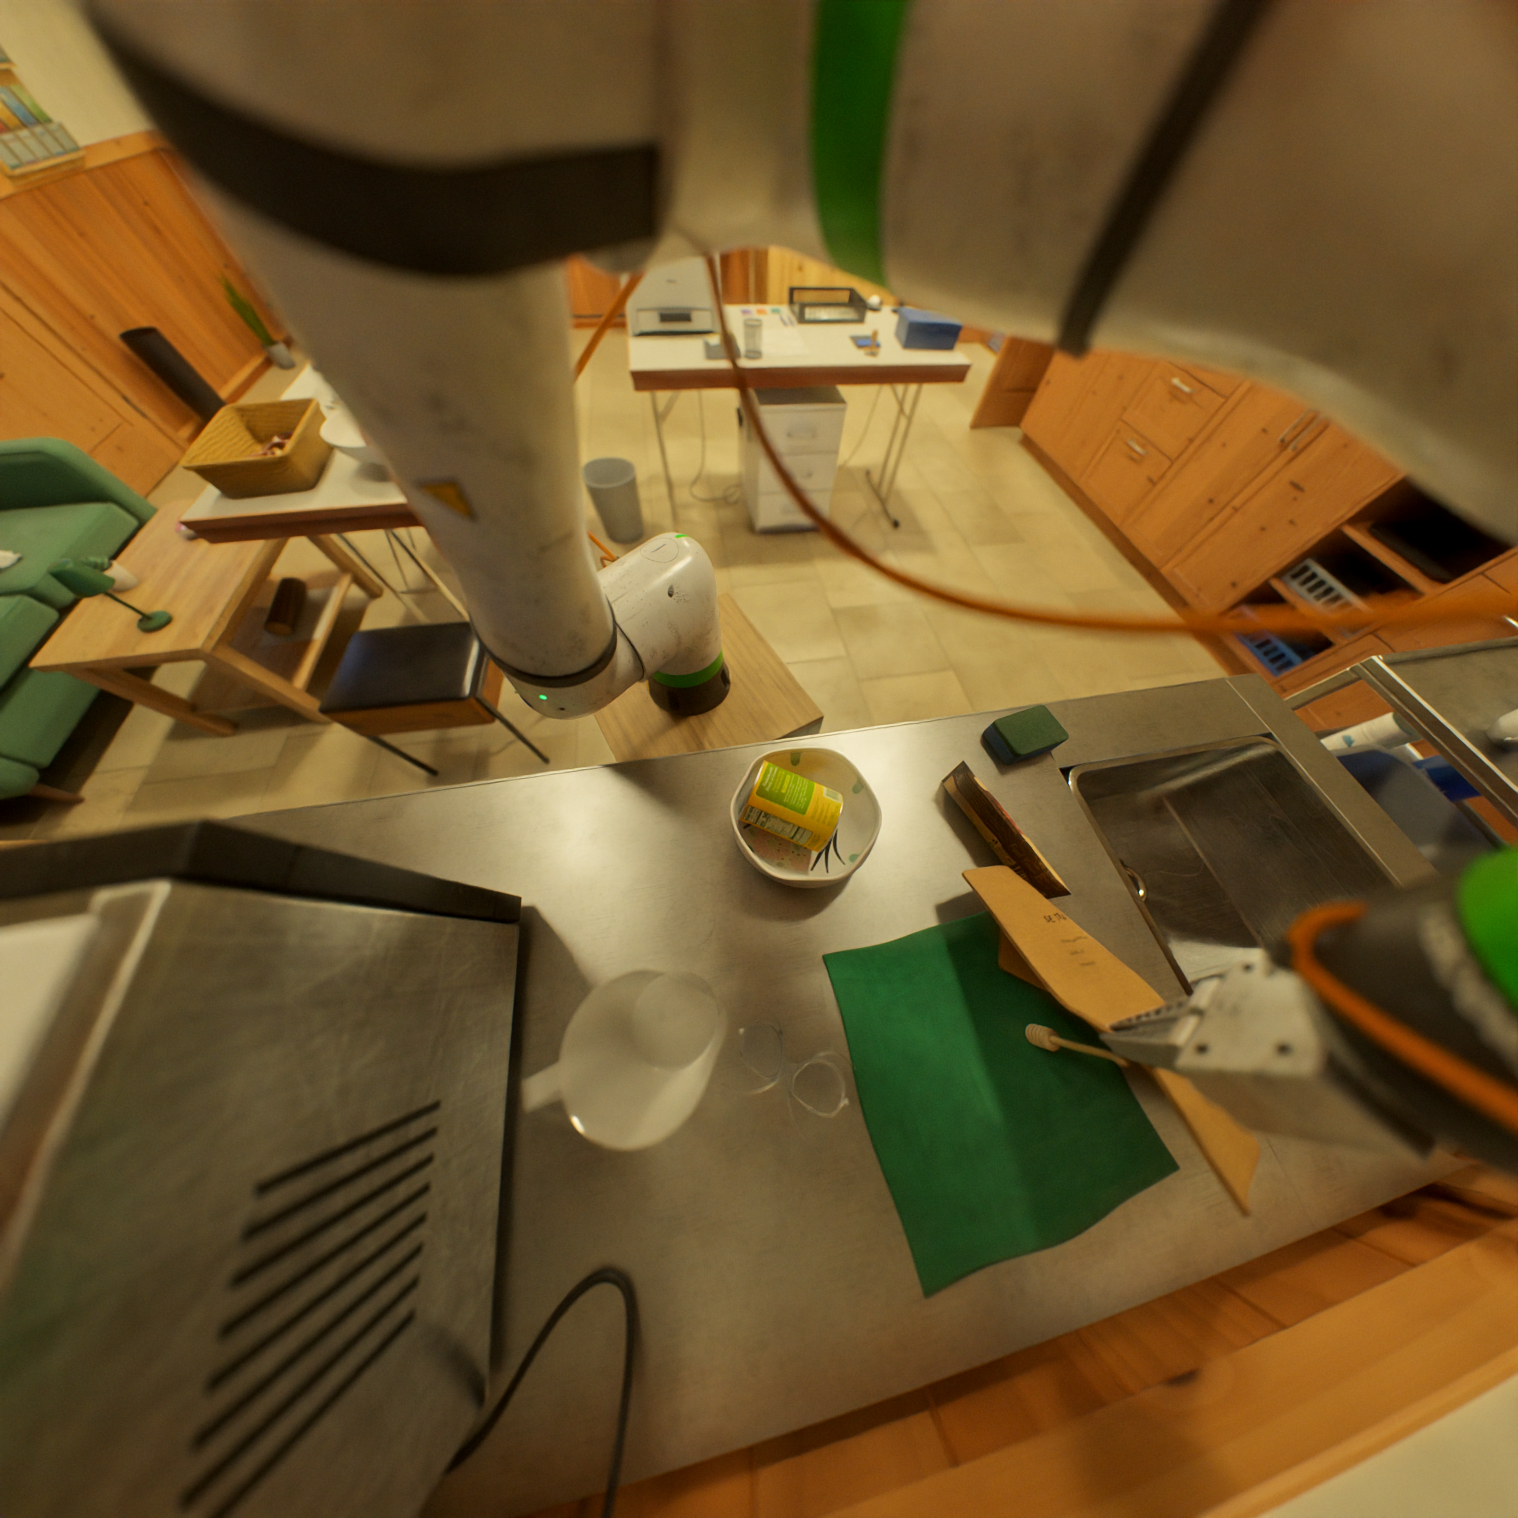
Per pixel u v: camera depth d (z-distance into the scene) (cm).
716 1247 31.4
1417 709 57.8
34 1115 12.1
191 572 127.0
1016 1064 37.8
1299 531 153.4
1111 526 230.1
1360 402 11.8
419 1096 25.6
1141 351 14.4
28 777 121.0
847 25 11.0
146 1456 12.2
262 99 7.7
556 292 13.5
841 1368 28.6
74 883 15.5
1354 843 50.6
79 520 140.8
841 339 164.9
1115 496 219.8
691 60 10.3
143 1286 13.1
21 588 126.2
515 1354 28.2
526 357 13.8
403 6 7.4
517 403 14.7
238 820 45.6
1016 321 15.1
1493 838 89.3
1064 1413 26.8
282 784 141.7
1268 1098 16.2
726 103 11.6
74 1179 12.1
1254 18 8.0
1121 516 218.0
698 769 51.2
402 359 12.3
